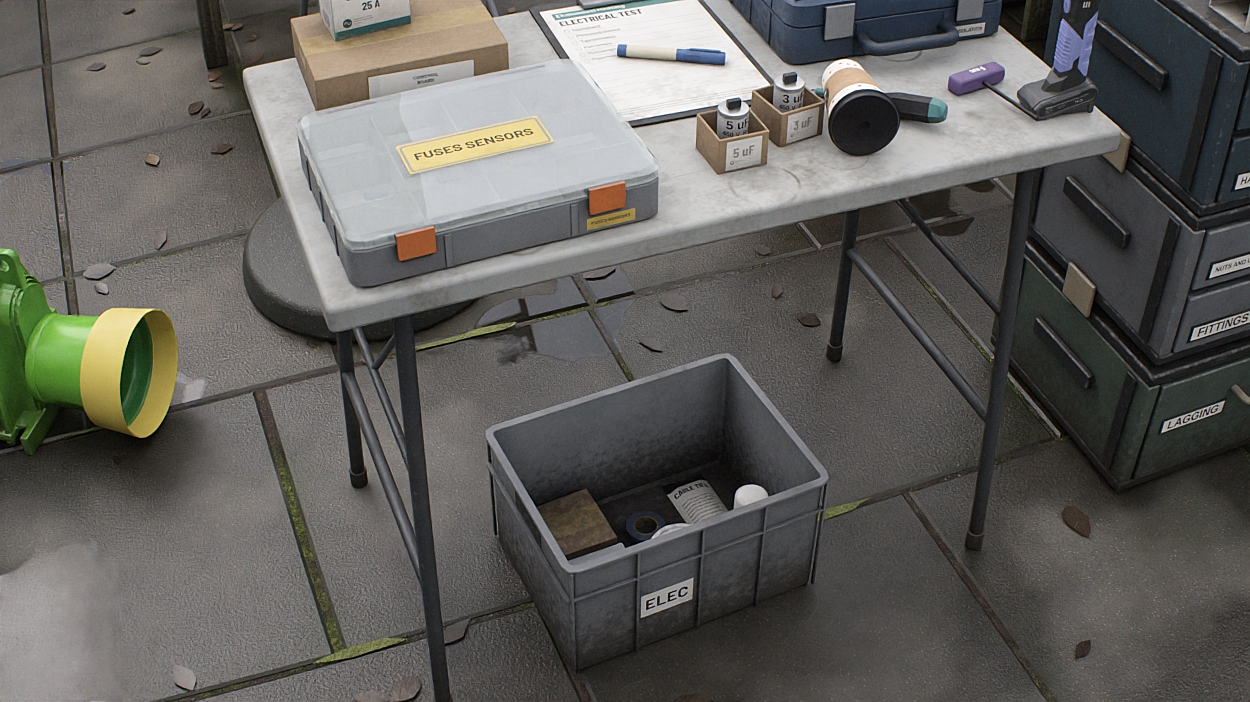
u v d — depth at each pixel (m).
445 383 2.478
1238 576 2.142
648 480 2.286
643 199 1.536
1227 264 1.993
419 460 1.685
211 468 2.322
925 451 2.357
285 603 2.113
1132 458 2.217
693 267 2.721
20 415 2.353
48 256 2.760
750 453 2.212
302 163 1.617
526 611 2.110
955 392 2.464
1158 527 2.224
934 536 2.222
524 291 2.667
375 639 2.066
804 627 2.085
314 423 2.403
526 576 2.111
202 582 2.140
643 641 2.048
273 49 3.365
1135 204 2.043
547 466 2.166
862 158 1.654
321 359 2.525
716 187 1.607
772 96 1.697
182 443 2.365
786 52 1.804
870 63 1.821
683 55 1.798
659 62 1.805
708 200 1.588
